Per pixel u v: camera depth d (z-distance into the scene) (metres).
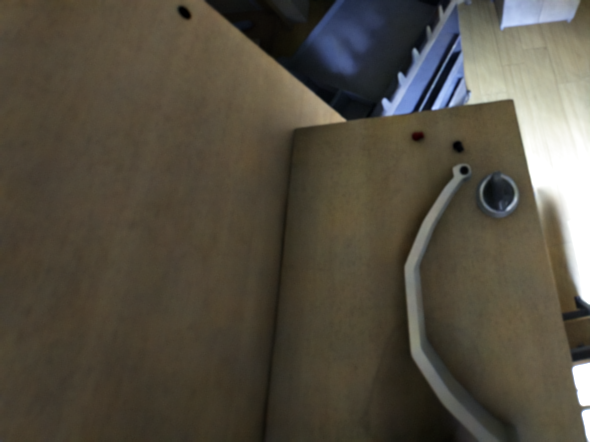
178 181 0.165
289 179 0.265
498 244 0.245
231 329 0.184
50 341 0.109
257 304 0.208
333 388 0.206
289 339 0.217
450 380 0.203
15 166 0.106
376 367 0.211
